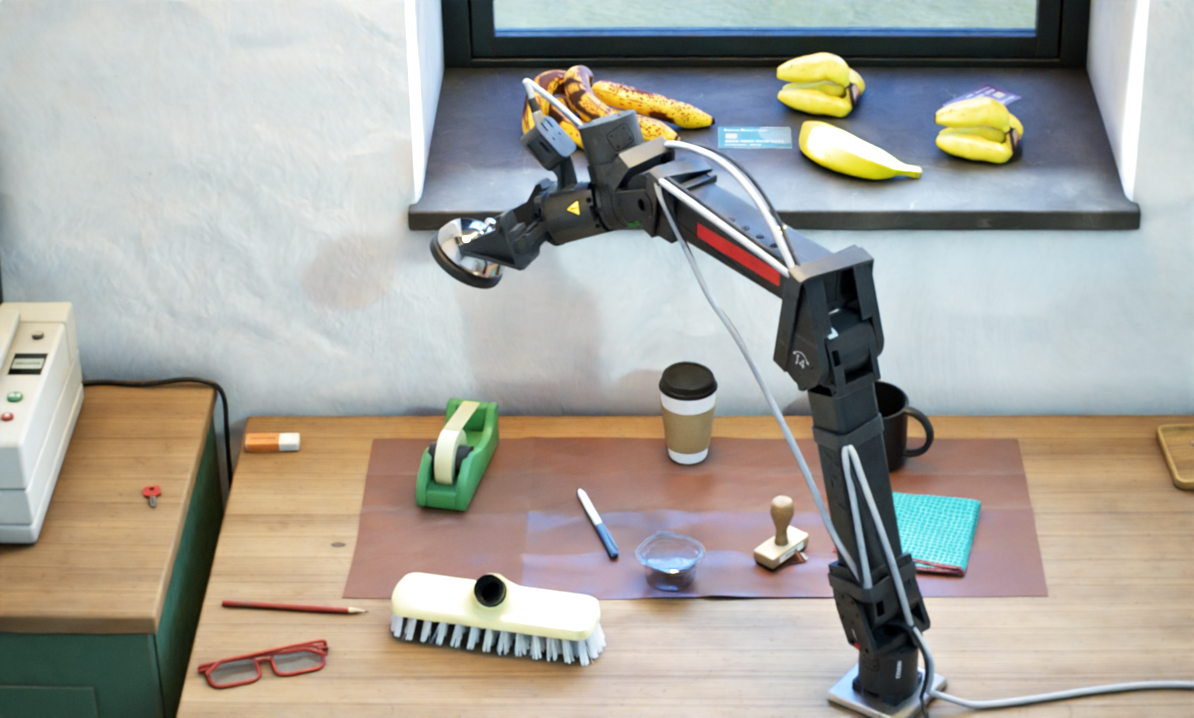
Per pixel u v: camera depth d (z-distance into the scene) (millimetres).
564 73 3298
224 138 3089
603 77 3408
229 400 3269
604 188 2829
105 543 2952
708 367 3228
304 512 3086
